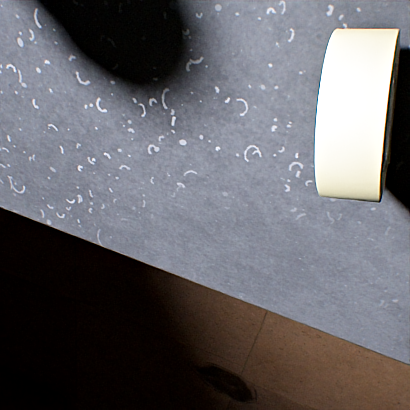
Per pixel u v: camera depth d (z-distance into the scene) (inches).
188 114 9.42
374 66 6.15
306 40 7.89
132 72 9.25
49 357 87.31
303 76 8.27
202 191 10.47
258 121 9.04
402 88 7.88
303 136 8.94
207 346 70.25
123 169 10.79
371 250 10.01
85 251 65.88
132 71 9.24
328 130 6.30
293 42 7.98
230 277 11.81
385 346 11.57
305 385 68.53
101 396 90.12
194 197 10.64
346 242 10.08
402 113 8.12
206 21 8.22
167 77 9.08
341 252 10.28
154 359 76.78
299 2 7.58
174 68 8.93
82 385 89.85
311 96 8.43
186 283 63.33
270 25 7.93
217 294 62.72
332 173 6.57
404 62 7.63
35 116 10.67
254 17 7.93
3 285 77.58
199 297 64.21
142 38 8.77
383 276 10.32
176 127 9.69
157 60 8.94
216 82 8.83
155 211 11.26
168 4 8.25
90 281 69.63
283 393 71.37
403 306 10.65
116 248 12.49
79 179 11.41
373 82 6.10
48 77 9.93
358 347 60.43
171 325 69.91
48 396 94.03
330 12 7.53
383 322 11.12
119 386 85.66
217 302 63.67
